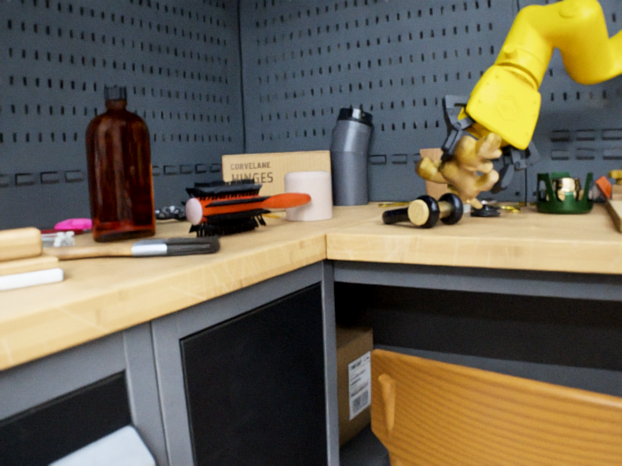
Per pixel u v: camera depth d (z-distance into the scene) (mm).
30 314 342
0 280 405
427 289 1252
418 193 1165
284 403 648
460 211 693
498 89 694
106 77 1003
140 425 445
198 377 512
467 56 1059
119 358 426
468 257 596
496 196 1074
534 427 424
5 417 336
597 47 672
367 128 1129
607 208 837
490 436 457
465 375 474
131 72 1057
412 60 1204
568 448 406
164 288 453
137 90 1075
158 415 464
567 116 971
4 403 335
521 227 655
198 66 1231
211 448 530
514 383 436
